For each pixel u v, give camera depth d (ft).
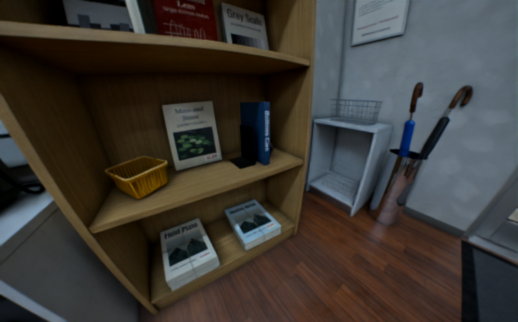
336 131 4.062
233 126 2.363
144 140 1.716
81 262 1.009
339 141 4.079
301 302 1.673
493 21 1.456
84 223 0.895
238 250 2.150
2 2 0.567
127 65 1.148
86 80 1.225
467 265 1.763
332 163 4.027
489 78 1.616
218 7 1.646
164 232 2.153
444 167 2.266
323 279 1.923
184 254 1.815
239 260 2.126
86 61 0.911
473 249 1.957
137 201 1.248
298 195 2.390
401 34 2.295
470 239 2.139
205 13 1.503
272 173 1.833
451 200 2.247
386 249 2.235
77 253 1.001
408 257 2.042
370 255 2.178
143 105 1.592
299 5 1.485
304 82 1.766
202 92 1.931
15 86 0.595
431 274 1.748
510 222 1.817
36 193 0.963
